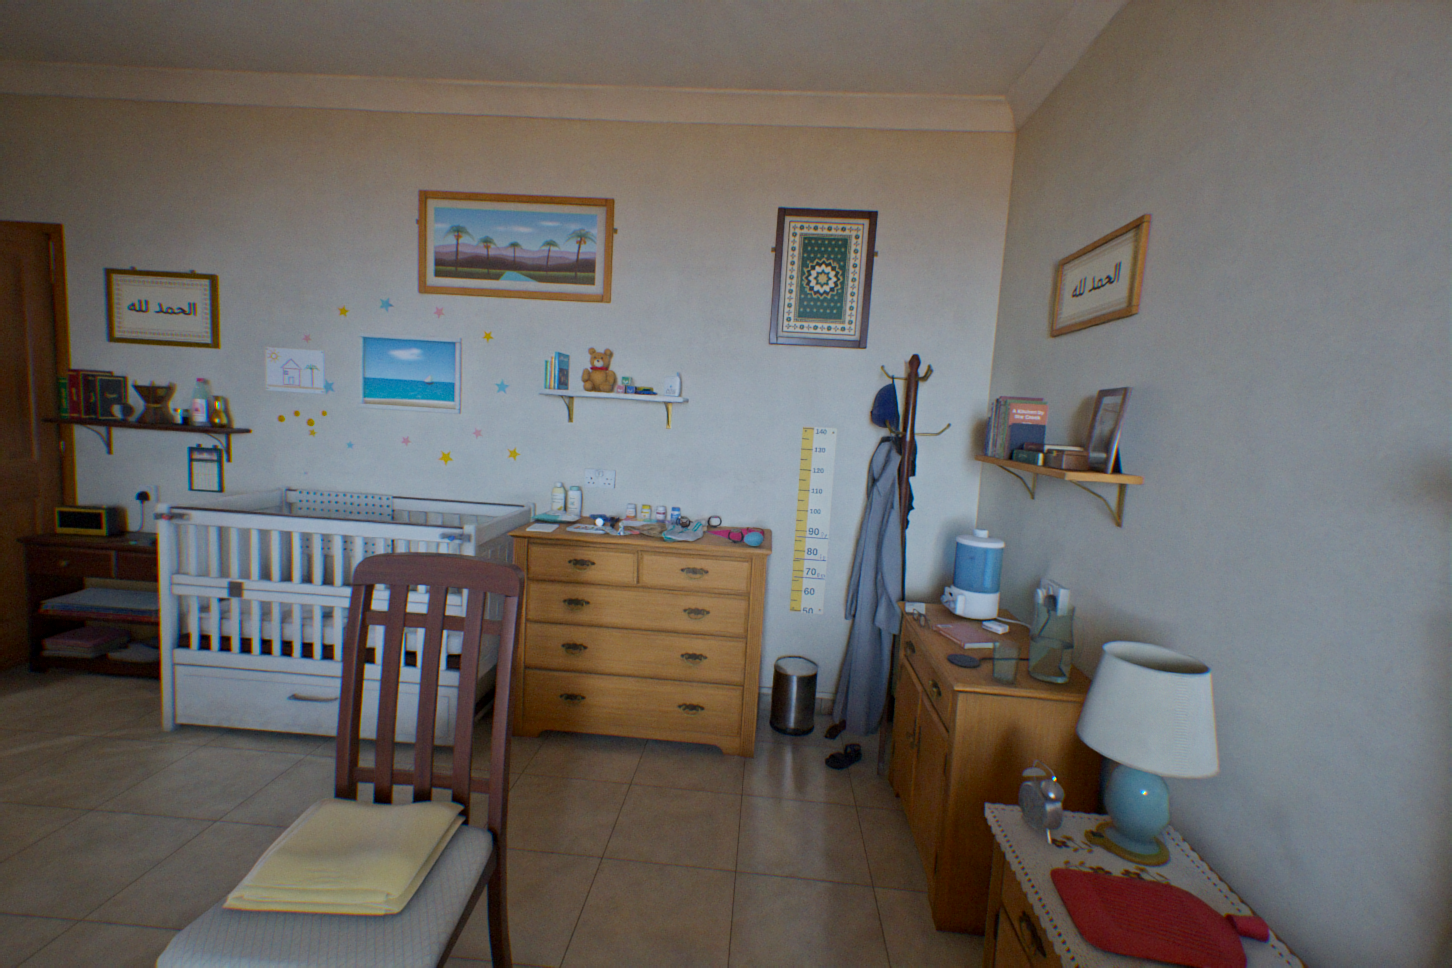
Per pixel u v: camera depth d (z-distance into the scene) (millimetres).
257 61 2986
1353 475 1148
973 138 2982
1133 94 1974
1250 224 1441
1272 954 1169
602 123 3088
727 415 3184
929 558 3185
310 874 1285
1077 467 1849
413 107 3126
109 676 3268
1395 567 1063
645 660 2812
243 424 3359
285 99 3161
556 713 2864
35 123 3277
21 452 3266
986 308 3051
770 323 3104
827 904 2011
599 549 2782
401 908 1270
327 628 2736
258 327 3303
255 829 2205
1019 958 1392
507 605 1571
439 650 1588
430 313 3235
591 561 2785
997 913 1525
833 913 1976
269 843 2142
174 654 2754
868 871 2168
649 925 1889
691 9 2385
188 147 3237
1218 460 1487
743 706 2804
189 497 3419
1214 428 1507
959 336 3072
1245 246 1451
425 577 1601
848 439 3155
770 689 3299
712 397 3180
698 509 3240
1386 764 1059
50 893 1901
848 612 2911
